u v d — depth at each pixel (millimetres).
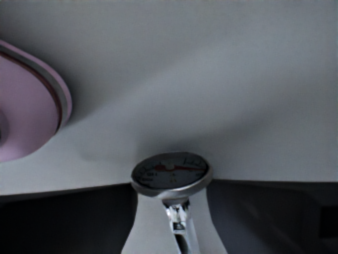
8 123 84
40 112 87
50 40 98
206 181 98
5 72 82
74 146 119
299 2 88
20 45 99
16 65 87
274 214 56
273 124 110
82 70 103
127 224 100
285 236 52
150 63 100
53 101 93
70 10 93
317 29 92
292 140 113
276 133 112
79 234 68
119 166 123
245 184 69
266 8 90
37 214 53
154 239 143
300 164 118
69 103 104
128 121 112
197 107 108
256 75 101
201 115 109
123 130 114
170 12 92
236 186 76
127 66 101
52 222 58
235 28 94
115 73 103
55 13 94
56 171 125
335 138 111
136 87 105
